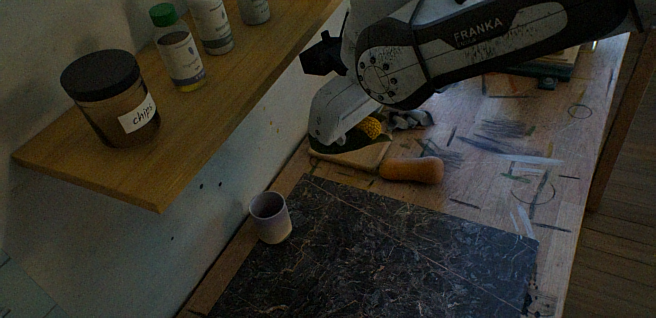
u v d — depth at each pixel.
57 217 0.693
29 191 0.649
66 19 0.637
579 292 1.797
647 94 2.401
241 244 1.051
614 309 1.745
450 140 1.173
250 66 0.678
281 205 1.032
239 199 1.071
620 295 1.775
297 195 1.118
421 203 1.059
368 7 0.608
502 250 0.956
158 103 0.648
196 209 0.949
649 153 2.168
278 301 0.946
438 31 0.477
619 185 2.078
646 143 2.206
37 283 0.694
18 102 0.610
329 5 0.761
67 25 0.639
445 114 1.236
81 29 0.656
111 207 0.768
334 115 0.687
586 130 1.138
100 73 0.548
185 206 0.919
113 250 0.794
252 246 1.044
